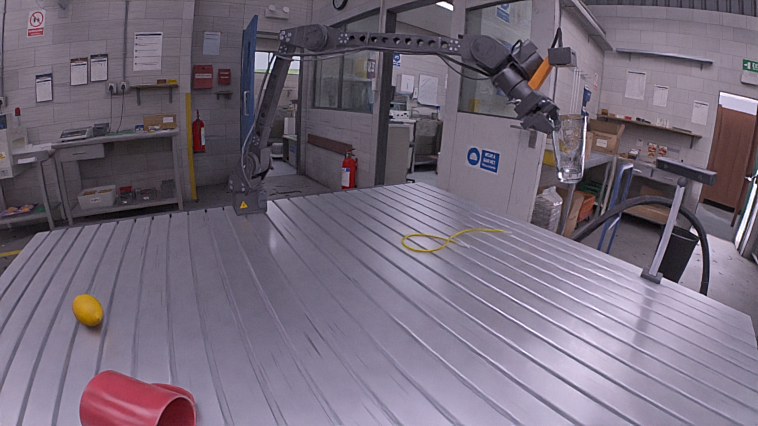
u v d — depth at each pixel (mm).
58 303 351
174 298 451
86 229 624
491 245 774
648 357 353
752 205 2279
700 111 2653
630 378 321
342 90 3504
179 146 2847
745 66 1983
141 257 553
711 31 2250
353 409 307
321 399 328
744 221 2474
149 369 300
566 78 2897
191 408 239
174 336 369
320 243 721
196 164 3520
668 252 1720
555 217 2028
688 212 747
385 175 3453
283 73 737
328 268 615
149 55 2366
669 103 3004
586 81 3342
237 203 829
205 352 355
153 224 717
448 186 2222
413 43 619
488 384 347
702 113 2634
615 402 287
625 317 462
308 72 4074
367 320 469
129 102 2385
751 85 1975
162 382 288
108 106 2256
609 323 451
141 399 192
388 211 972
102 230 636
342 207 977
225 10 3130
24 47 1491
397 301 524
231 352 366
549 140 2401
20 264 405
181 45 2538
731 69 2161
